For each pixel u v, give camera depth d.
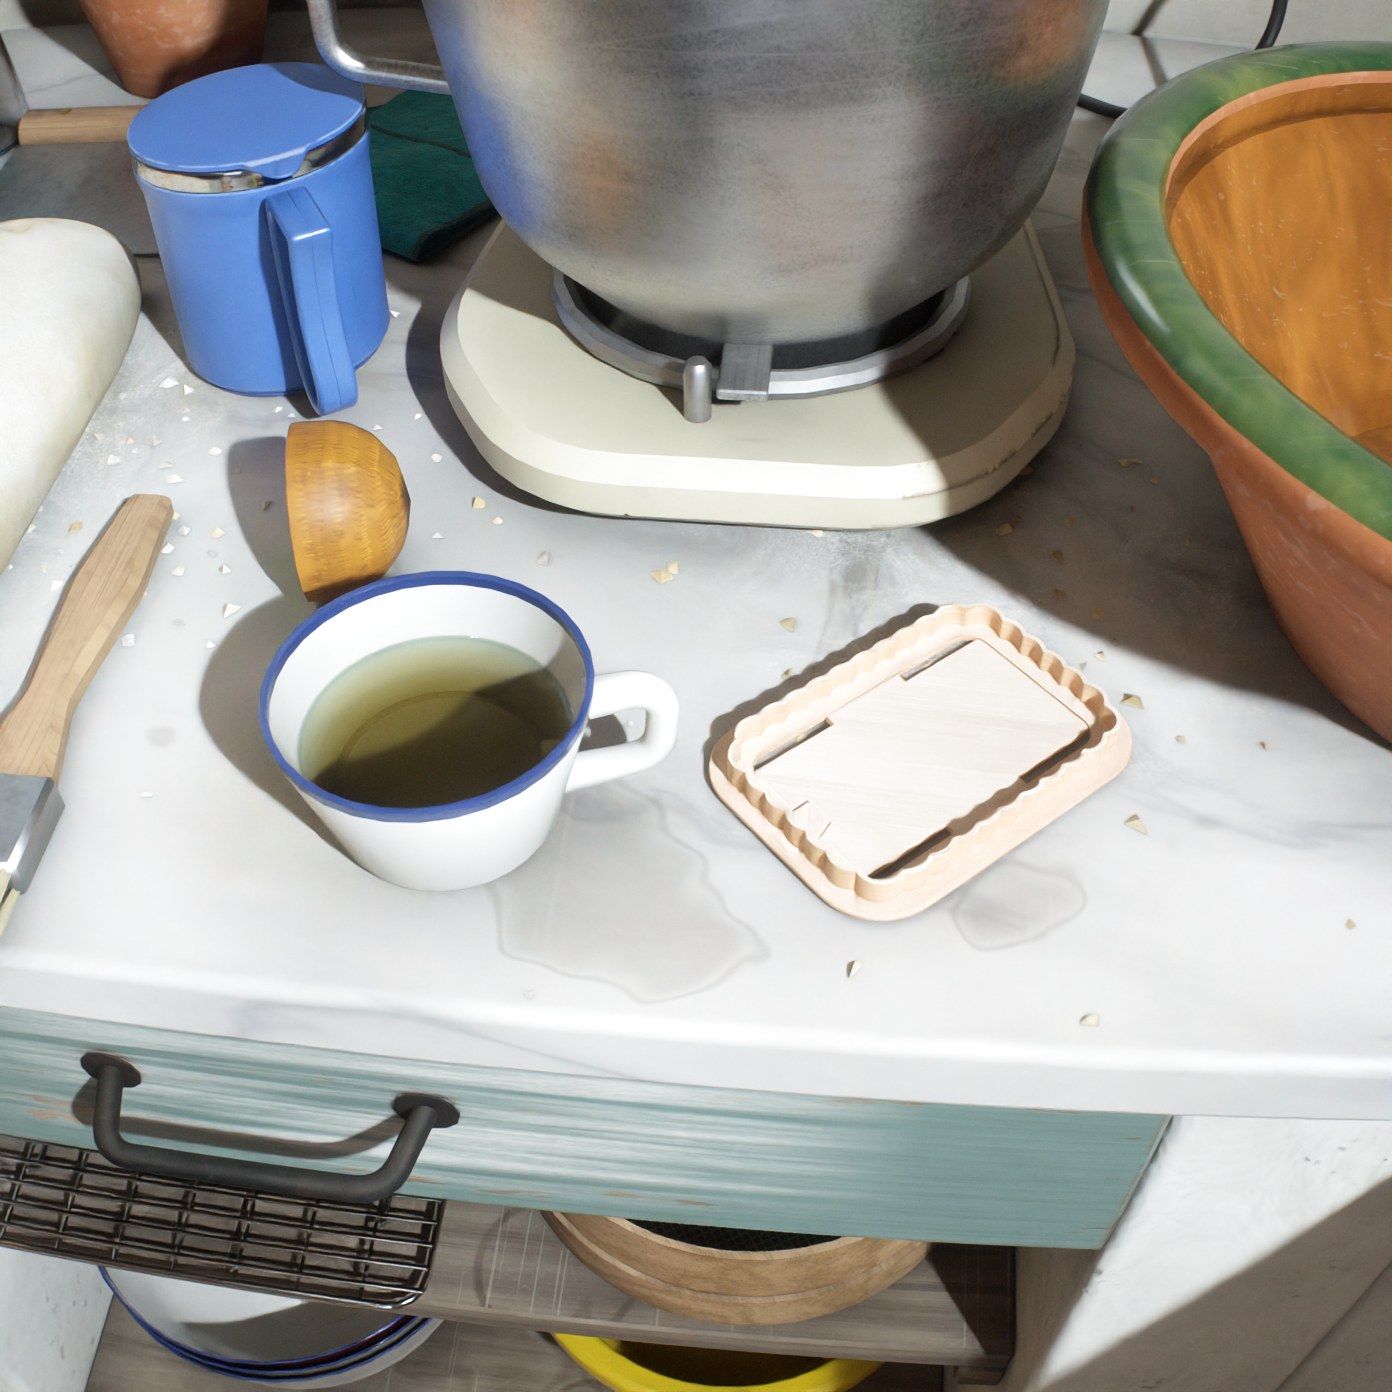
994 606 0.468
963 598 0.487
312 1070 0.481
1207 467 0.532
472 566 0.501
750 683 0.463
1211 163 0.466
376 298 0.569
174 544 0.512
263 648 0.477
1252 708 0.453
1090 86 0.752
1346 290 0.510
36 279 0.546
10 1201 0.748
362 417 0.558
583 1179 0.516
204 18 0.726
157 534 0.503
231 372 0.559
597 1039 0.388
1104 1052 0.375
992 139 0.417
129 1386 0.975
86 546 0.513
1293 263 0.497
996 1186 0.491
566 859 0.419
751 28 0.371
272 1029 0.405
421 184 0.652
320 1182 0.466
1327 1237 0.526
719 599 0.488
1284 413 0.338
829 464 0.478
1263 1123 0.467
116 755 0.447
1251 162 0.480
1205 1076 0.375
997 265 0.560
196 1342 0.913
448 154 0.670
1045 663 0.457
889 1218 0.515
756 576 0.495
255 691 0.464
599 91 0.397
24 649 0.479
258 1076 0.489
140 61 0.741
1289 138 0.489
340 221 0.530
